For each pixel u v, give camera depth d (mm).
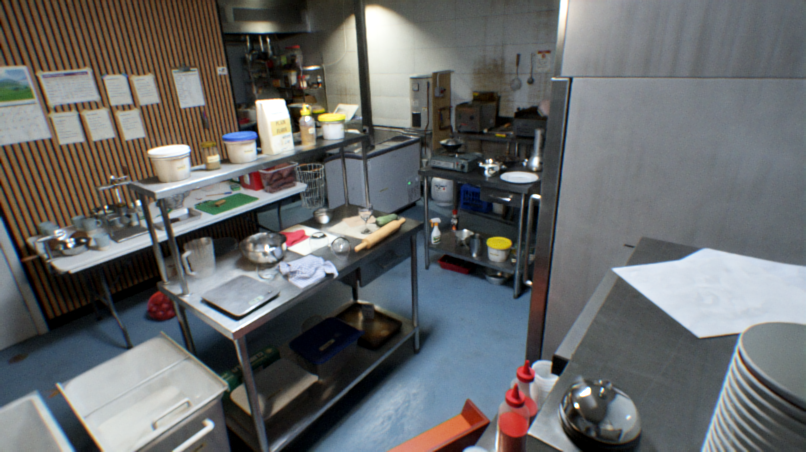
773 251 1114
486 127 4590
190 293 1753
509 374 2476
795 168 1034
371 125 5054
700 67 1086
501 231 4337
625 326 646
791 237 1081
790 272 763
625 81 1200
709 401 508
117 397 1545
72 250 2496
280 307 1654
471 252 3350
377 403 2321
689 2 1059
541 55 4422
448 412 2242
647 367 565
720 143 1111
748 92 1044
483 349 2688
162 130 3420
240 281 1784
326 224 2383
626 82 1200
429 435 1521
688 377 545
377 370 2558
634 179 1267
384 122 6055
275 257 1922
